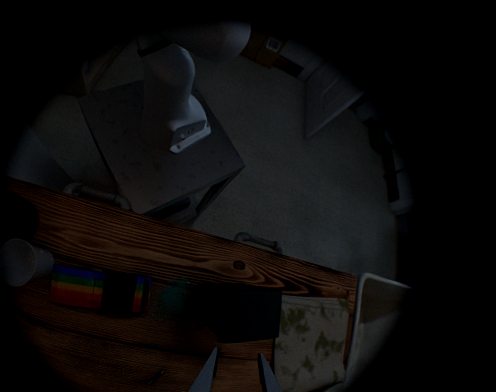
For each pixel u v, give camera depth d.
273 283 0.359
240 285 0.293
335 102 1.379
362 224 1.756
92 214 0.292
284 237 1.456
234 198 1.394
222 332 0.206
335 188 1.723
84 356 0.253
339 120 1.974
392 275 1.795
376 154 2.095
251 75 1.697
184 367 0.290
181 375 0.286
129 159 0.514
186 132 0.530
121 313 0.253
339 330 0.376
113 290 0.256
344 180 1.786
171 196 0.529
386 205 1.958
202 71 1.539
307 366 0.338
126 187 0.499
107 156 0.499
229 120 1.511
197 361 0.297
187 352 0.296
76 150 1.141
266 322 0.216
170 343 0.291
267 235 1.416
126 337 0.275
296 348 0.342
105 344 0.265
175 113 0.436
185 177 0.551
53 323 0.249
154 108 0.418
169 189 0.531
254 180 1.470
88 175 1.139
